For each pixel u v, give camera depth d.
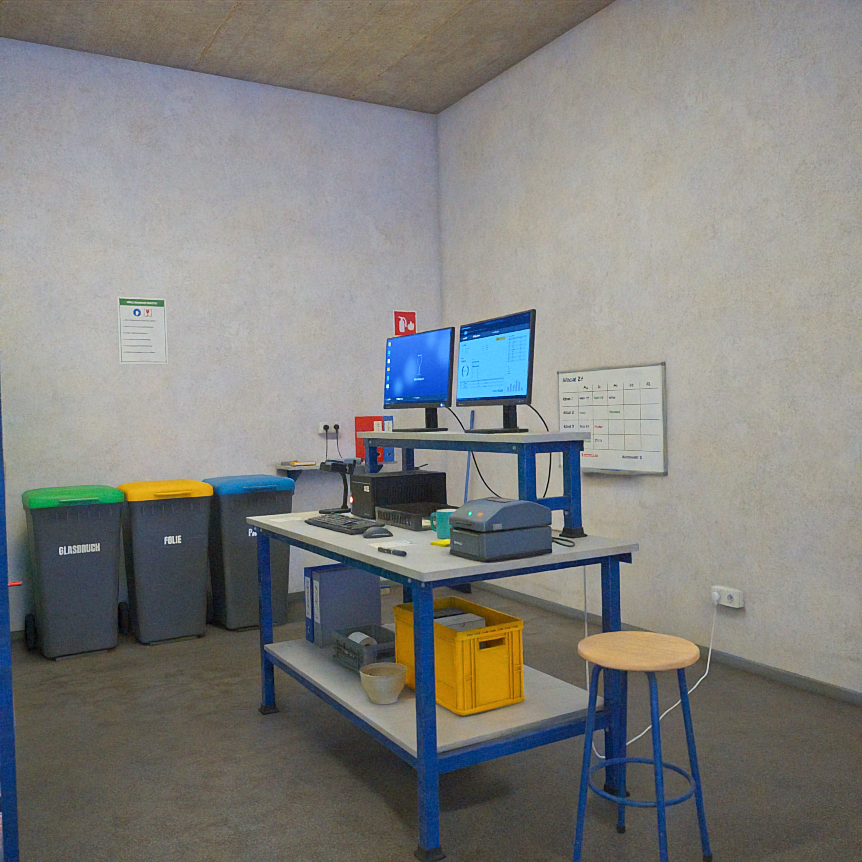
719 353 4.105
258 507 4.999
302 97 5.813
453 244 6.206
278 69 5.445
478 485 6.029
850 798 2.713
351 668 3.207
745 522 4.007
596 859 2.388
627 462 4.674
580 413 5.007
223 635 4.949
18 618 4.953
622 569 4.758
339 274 5.964
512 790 2.834
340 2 4.581
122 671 4.293
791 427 3.769
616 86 4.660
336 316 5.955
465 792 2.829
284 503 5.079
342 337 5.980
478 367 3.162
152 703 3.798
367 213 6.070
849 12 3.460
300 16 4.729
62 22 4.723
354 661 3.201
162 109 5.341
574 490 2.870
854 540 3.524
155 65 5.317
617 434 4.735
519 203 5.480
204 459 5.495
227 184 5.555
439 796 2.804
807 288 3.674
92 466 5.150
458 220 6.134
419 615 2.387
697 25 4.150
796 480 3.756
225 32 4.901
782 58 3.741
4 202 4.896
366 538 2.974
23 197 4.946
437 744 2.488
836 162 3.534
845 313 3.523
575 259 5.015
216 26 4.821
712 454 4.165
